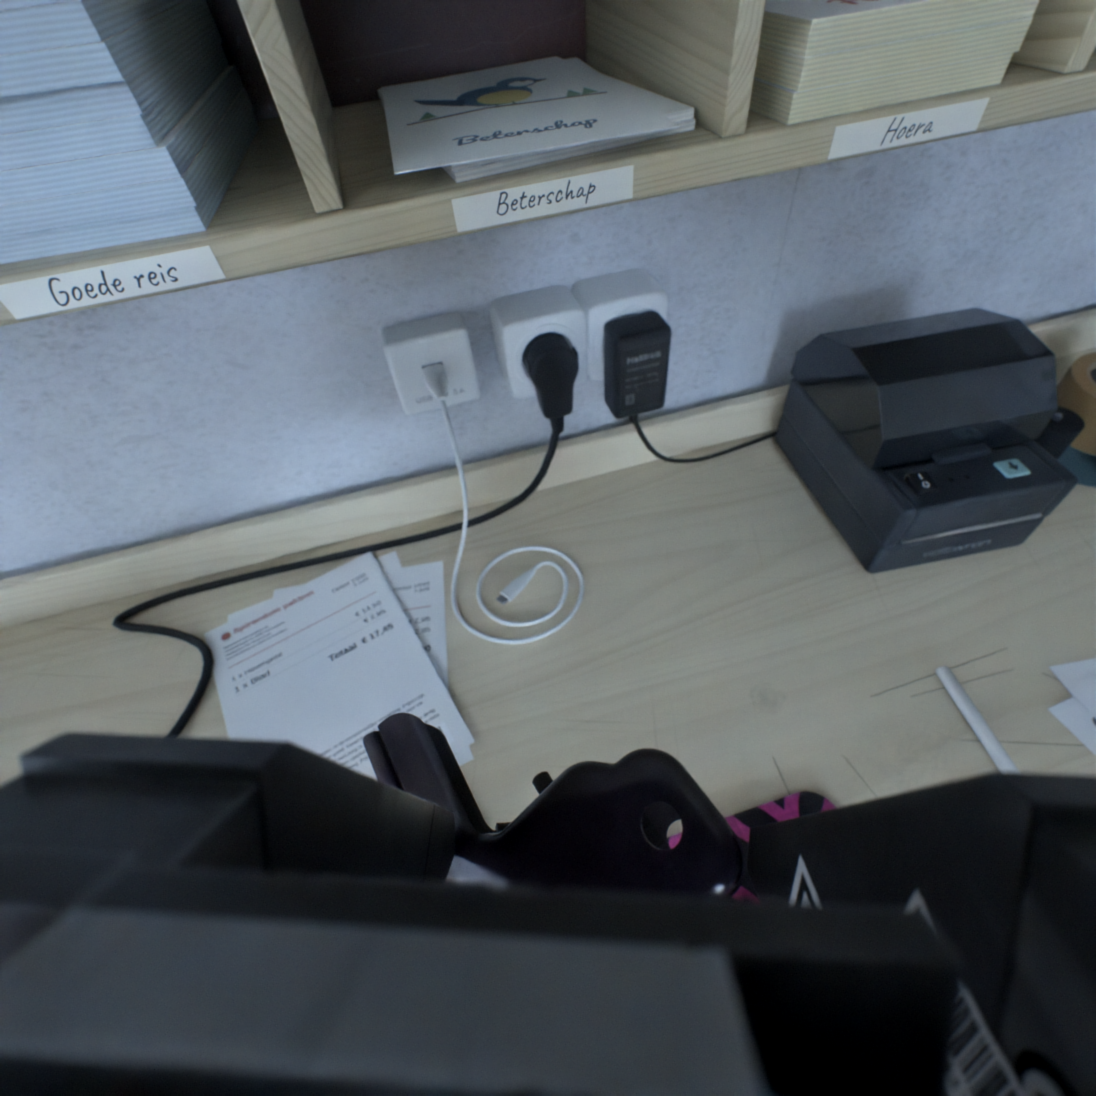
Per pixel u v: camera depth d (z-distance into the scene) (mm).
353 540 512
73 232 185
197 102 213
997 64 224
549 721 386
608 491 526
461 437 491
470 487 506
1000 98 227
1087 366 506
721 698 387
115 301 194
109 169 174
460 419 477
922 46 210
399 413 456
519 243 384
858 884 79
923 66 215
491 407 477
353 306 385
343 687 412
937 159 424
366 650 430
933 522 394
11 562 458
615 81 256
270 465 459
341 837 72
